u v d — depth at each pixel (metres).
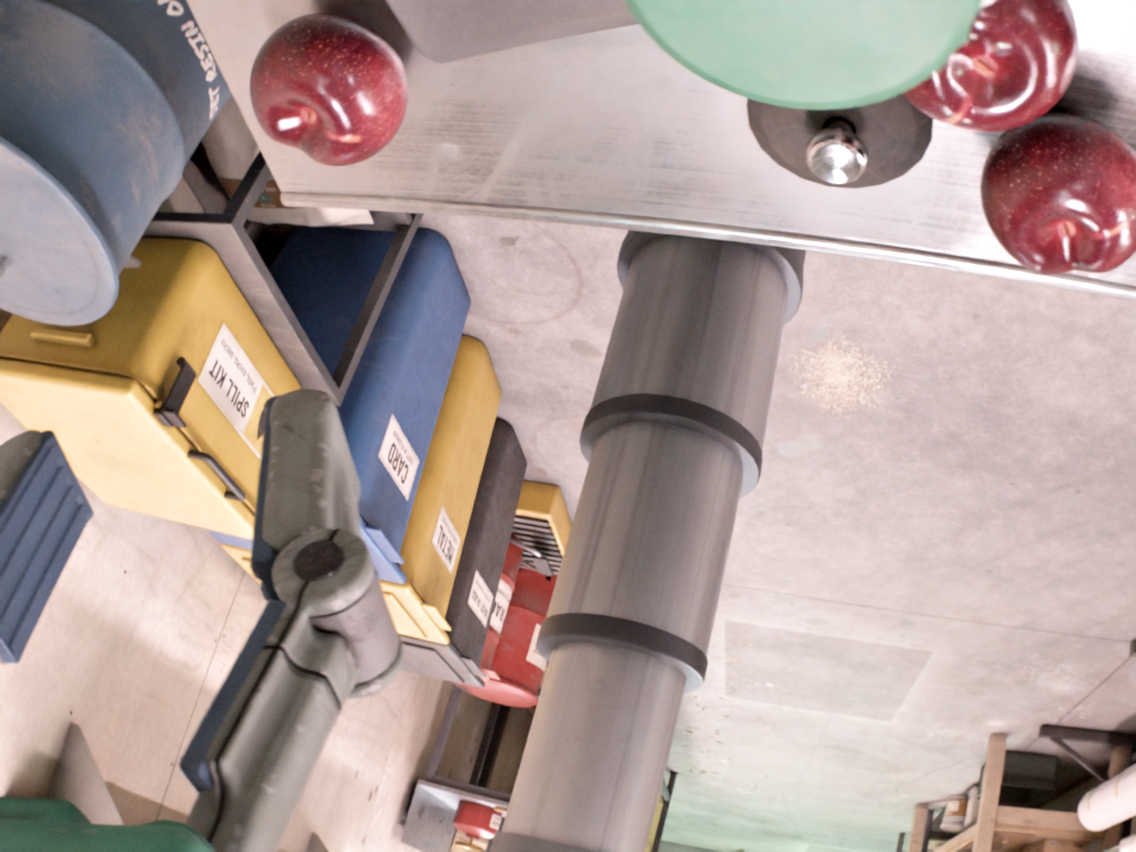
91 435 1.314
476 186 0.406
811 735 4.504
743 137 0.344
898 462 2.213
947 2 0.078
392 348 1.770
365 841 3.007
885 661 3.378
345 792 2.821
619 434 0.728
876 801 5.610
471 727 3.940
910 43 0.083
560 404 2.387
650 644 0.637
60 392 1.205
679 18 0.088
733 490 0.723
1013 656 3.066
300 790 0.126
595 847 0.585
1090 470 2.015
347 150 0.333
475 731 3.999
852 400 2.051
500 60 0.341
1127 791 2.886
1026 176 0.271
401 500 1.836
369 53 0.316
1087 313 1.600
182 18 1.019
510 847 0.593
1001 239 0.296
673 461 0.701
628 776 0.611
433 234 1.912
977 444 2.059
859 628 3.159
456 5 0.279
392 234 1.922
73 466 1.468
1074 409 1.848
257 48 0.361
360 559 0.138
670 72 0.327
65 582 1.571
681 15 0.088
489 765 3.977
